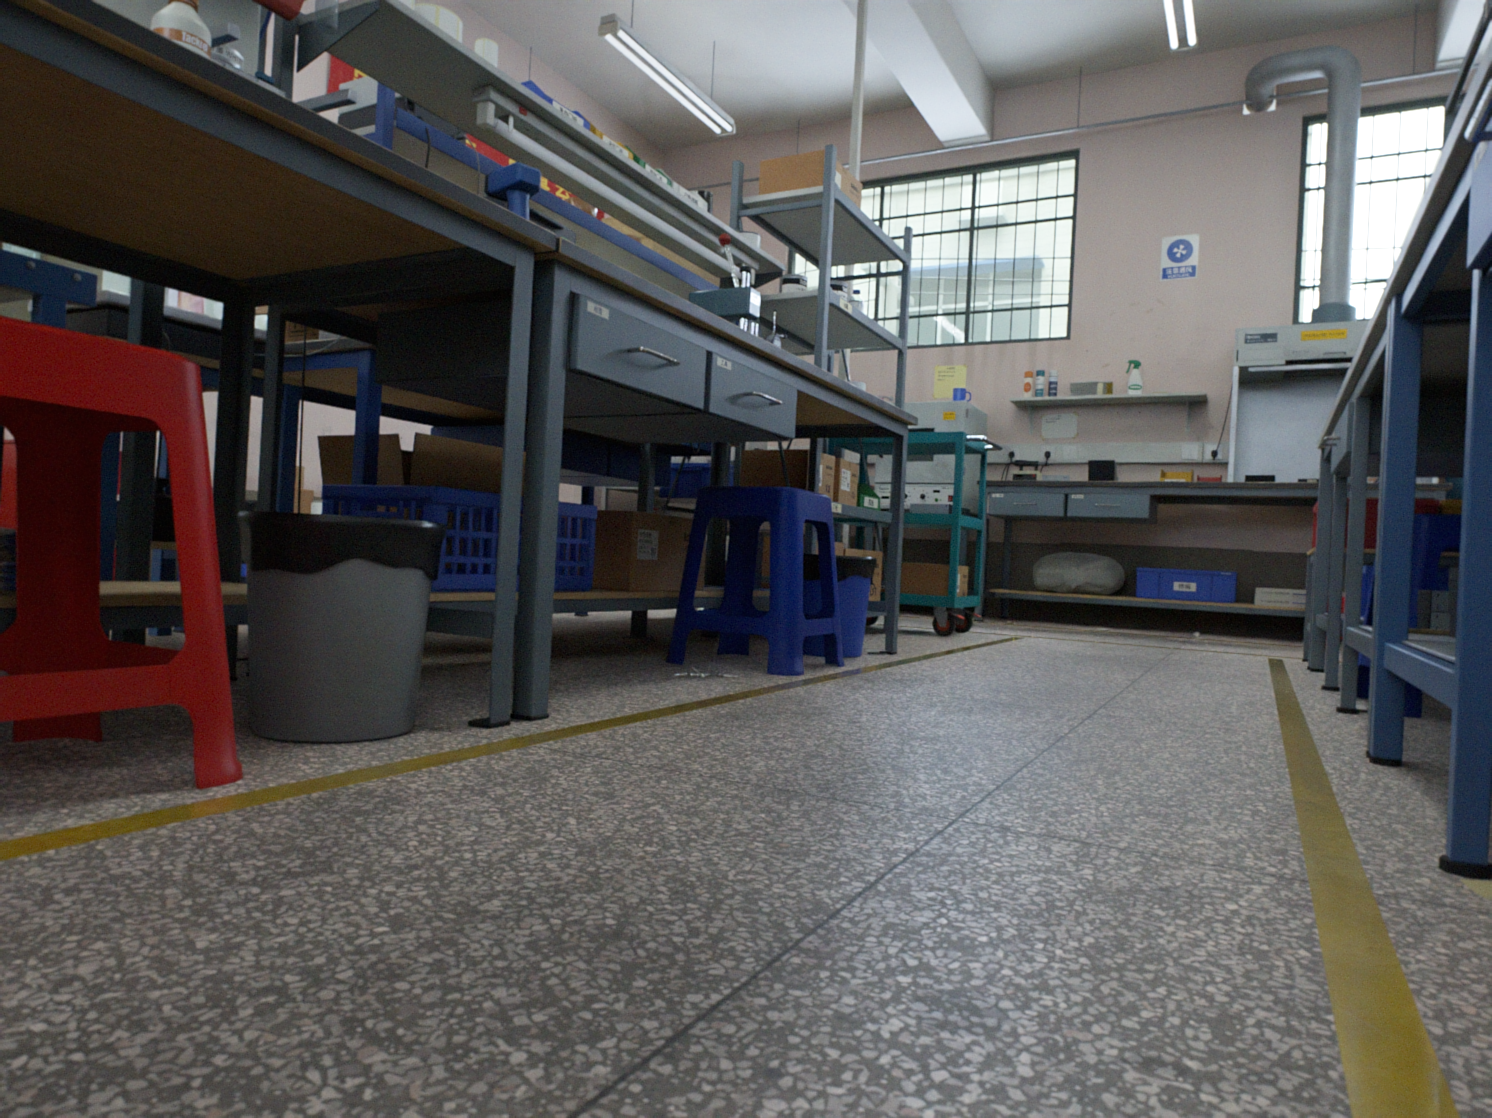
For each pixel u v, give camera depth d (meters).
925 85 5.528
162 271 1.664
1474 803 0.934
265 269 1.670
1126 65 5.835
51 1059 0.485
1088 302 5.920
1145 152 5.792
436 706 1.610
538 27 5.754
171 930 0.650
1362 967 0.692
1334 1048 0.569
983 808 1.106
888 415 2.902
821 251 3.264
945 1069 0.521
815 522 2.641
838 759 1.343
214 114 1.022
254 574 1.275
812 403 2.760
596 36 5.821
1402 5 5.099
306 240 1.496
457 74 2.022
